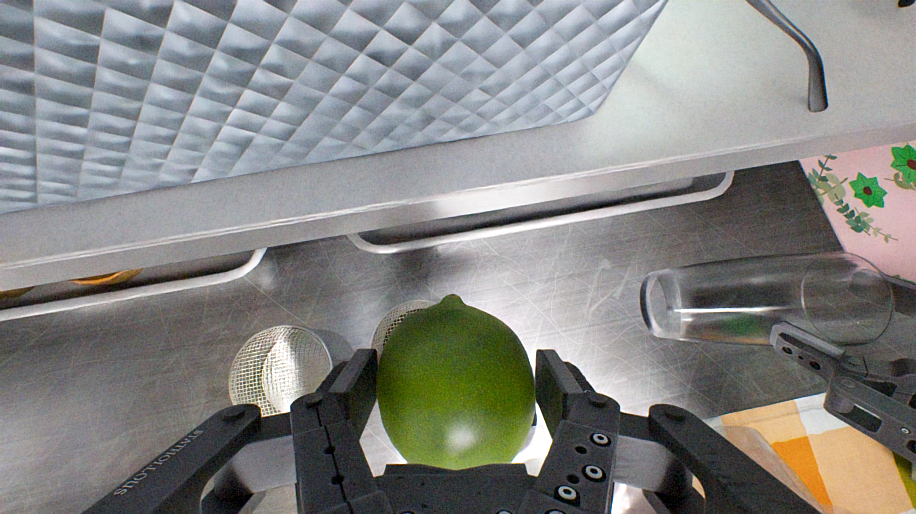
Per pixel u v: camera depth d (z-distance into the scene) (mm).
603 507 60
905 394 208
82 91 111
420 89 141
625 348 317
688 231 347
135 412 286
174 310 307
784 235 350
